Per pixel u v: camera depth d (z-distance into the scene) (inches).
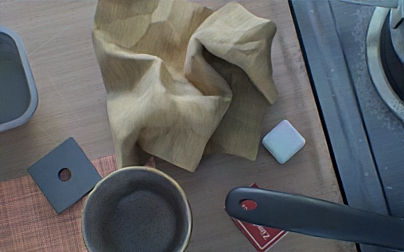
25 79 25.92
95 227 23.47
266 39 23.57
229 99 24.02
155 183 24.05
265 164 25.45
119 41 25.67
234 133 24.88
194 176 25.43
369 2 23.43
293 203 22.03
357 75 25.83
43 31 26.39
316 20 26.11
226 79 25.88
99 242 23.42
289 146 24.64
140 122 23.27
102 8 25.53
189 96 24.54
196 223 25.16
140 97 24.42
